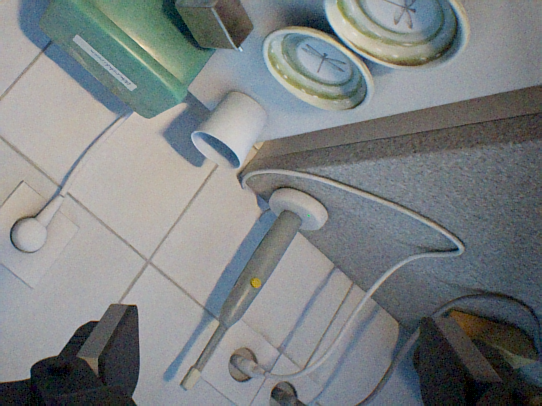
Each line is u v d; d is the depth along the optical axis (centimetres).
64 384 12.6
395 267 68.1
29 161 72.3
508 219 53.6
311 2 48.8
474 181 52.3
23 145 72.1
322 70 53.2
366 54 46.0
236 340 77.5
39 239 68.2
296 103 61.3
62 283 71.8
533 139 44.8
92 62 63.3
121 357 15.5
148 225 76.3
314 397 80.5
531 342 68.0
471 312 71.4
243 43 58.7
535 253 55.1
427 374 15.4
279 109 64.1
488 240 57.9
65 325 71.4
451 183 54.5
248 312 79.7
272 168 75.0
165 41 58.8
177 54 58.9
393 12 43.3
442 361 14.1
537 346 67.0
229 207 80.5
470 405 12.5
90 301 72.7
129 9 58.1
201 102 73.4
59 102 74.2
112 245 74.4
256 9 53.6
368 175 61.7
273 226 74.2
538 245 53.9
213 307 78.1
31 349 69.7
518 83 42.8
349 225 72.8
